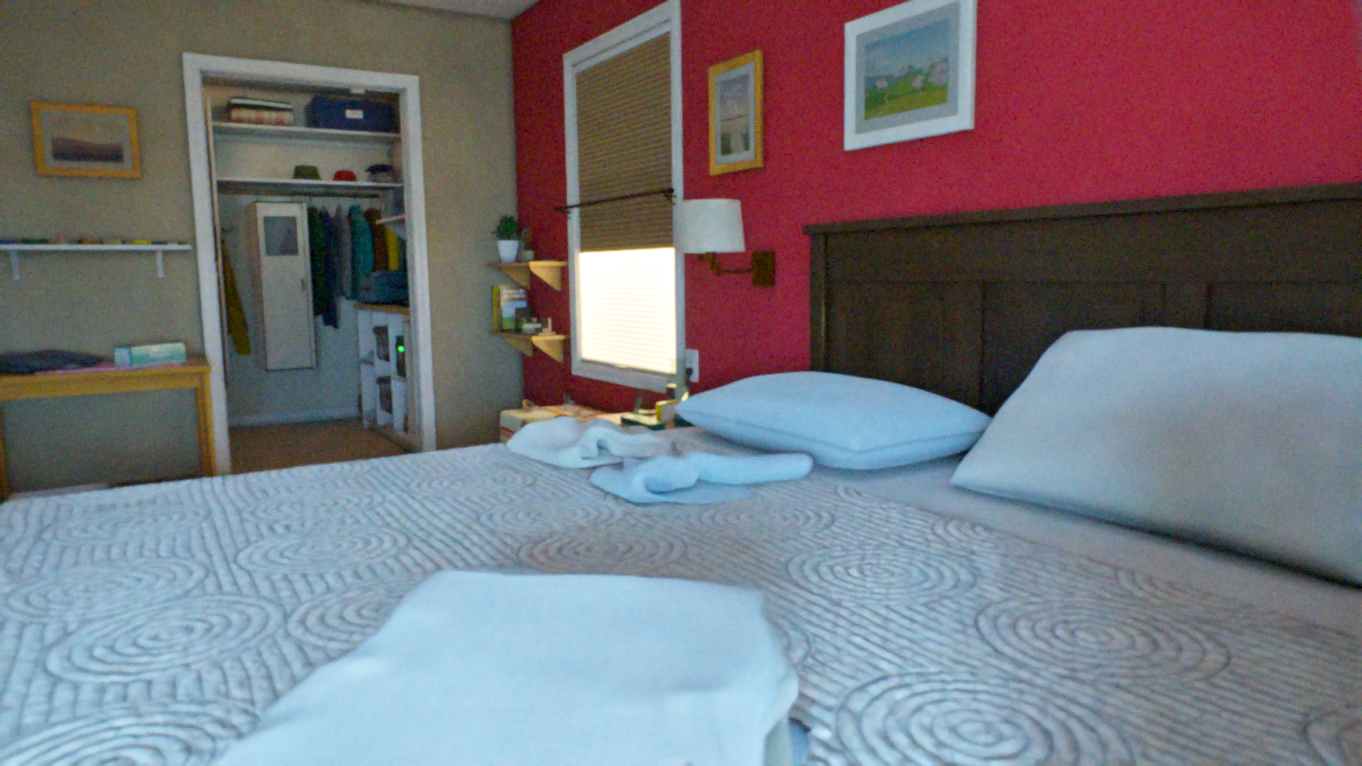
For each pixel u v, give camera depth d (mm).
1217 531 1375
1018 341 2103
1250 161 1719
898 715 886
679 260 3483
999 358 2152
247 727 881
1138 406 1555
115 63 3895
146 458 4097
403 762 530
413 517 1637
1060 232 1984
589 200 4177
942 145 2355
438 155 4655
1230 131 1746
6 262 3763
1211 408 1465
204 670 1011
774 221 2984
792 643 1065
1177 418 1486
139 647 1074
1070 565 1314
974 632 1084
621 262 3957
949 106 2310
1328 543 1247
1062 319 1999
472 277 4810
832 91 2699
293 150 6597
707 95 3265
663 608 767
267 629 1127
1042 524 1563
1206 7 1767
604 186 4035
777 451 2142
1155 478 1450
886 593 1224
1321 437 1335
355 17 4383
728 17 3120
